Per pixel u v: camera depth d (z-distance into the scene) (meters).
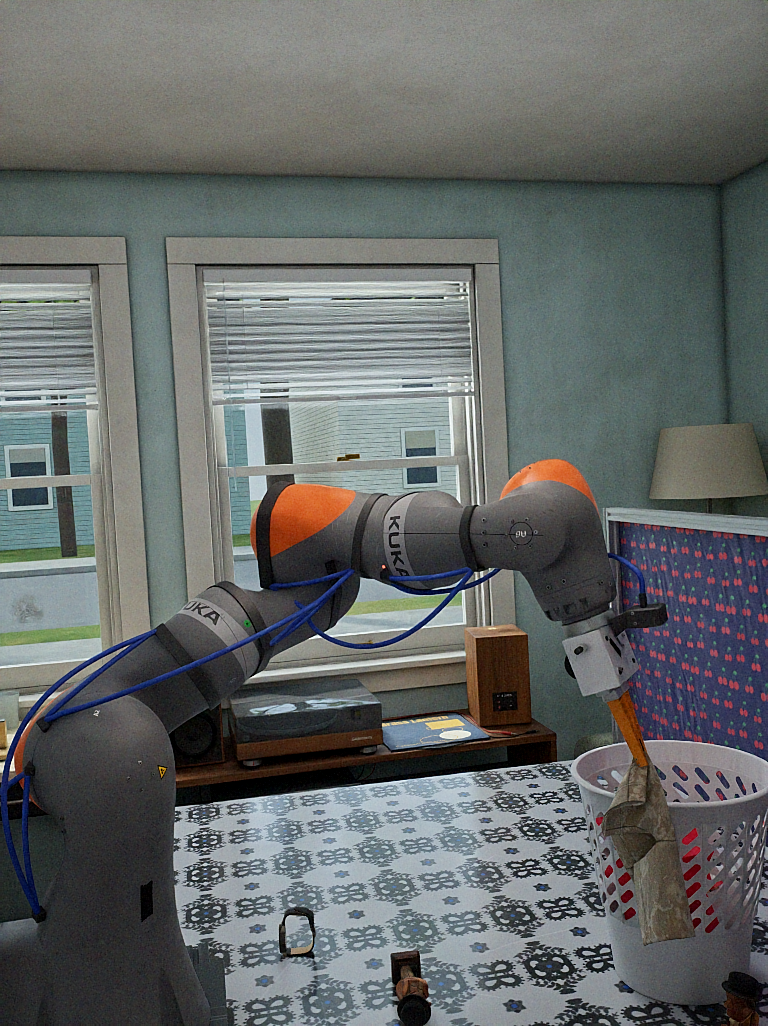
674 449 3.186
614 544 2.361
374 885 1.727
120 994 1.140
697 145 3.031
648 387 3.458
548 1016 1.293
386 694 3.257
